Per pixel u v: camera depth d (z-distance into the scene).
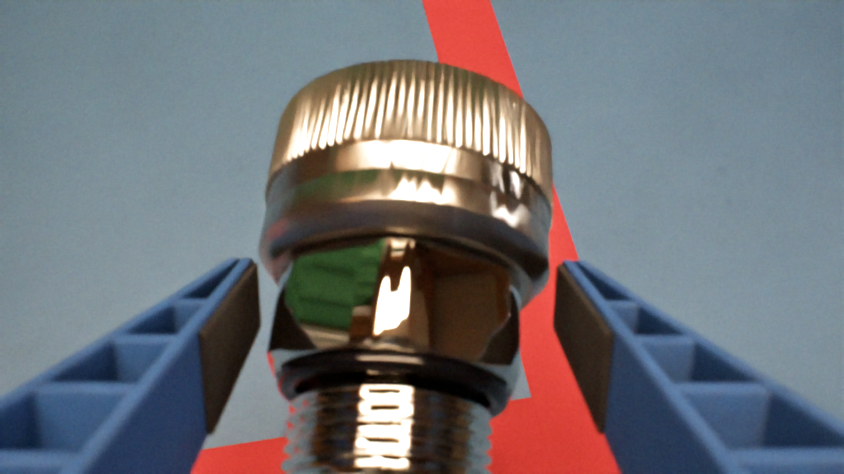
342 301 0.105
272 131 0.333
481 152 0.112
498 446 0.266
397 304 0.101
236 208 0.309
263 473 0.254
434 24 0.378
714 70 0.381
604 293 0.111
